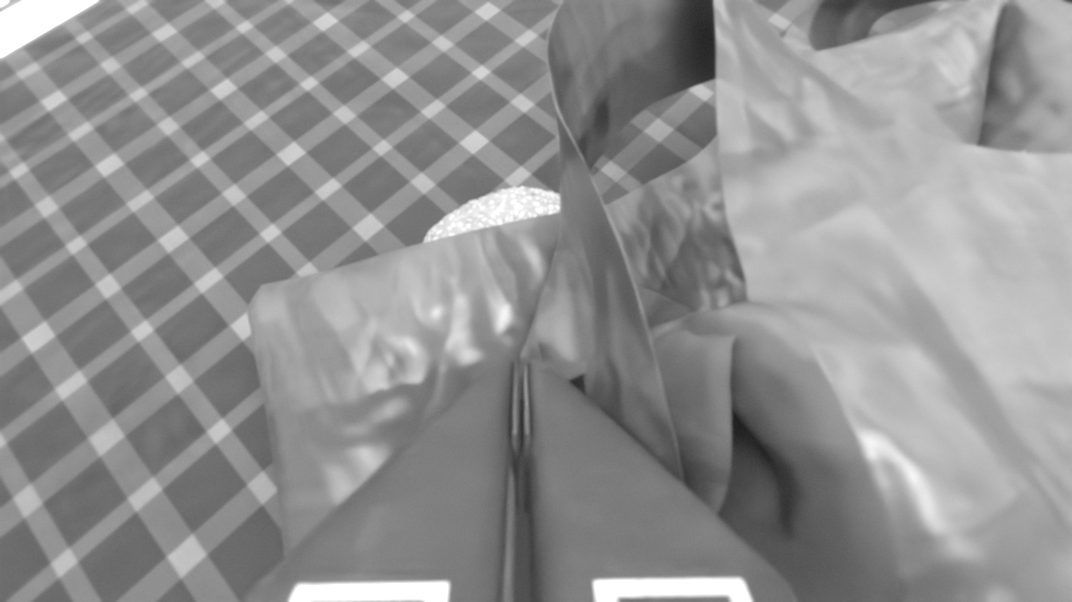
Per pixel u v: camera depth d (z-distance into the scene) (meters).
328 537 0.075
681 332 0.108
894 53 0.181
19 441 0.203
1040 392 0.104
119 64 0.277
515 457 0.105
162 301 0.224
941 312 0.107
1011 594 0.077
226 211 0.240
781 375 0.094
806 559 0.096
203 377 0.210
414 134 0.253
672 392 0.112
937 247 0.117
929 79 0.176
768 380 0.096
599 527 0.077
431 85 0.264
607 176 0.240
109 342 0.217
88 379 0.212
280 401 0.173
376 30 0.280
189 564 0.185
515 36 0.275
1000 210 0.123
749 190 0.116
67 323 0.221
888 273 0.111
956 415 0.087
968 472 0.081
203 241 0.234
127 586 0.183
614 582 0.068
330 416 0.168
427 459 0.093
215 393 0.208
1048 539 0.079
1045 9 0.184
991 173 0.128
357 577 0.068
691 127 0.249
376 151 0.250
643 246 0.197
